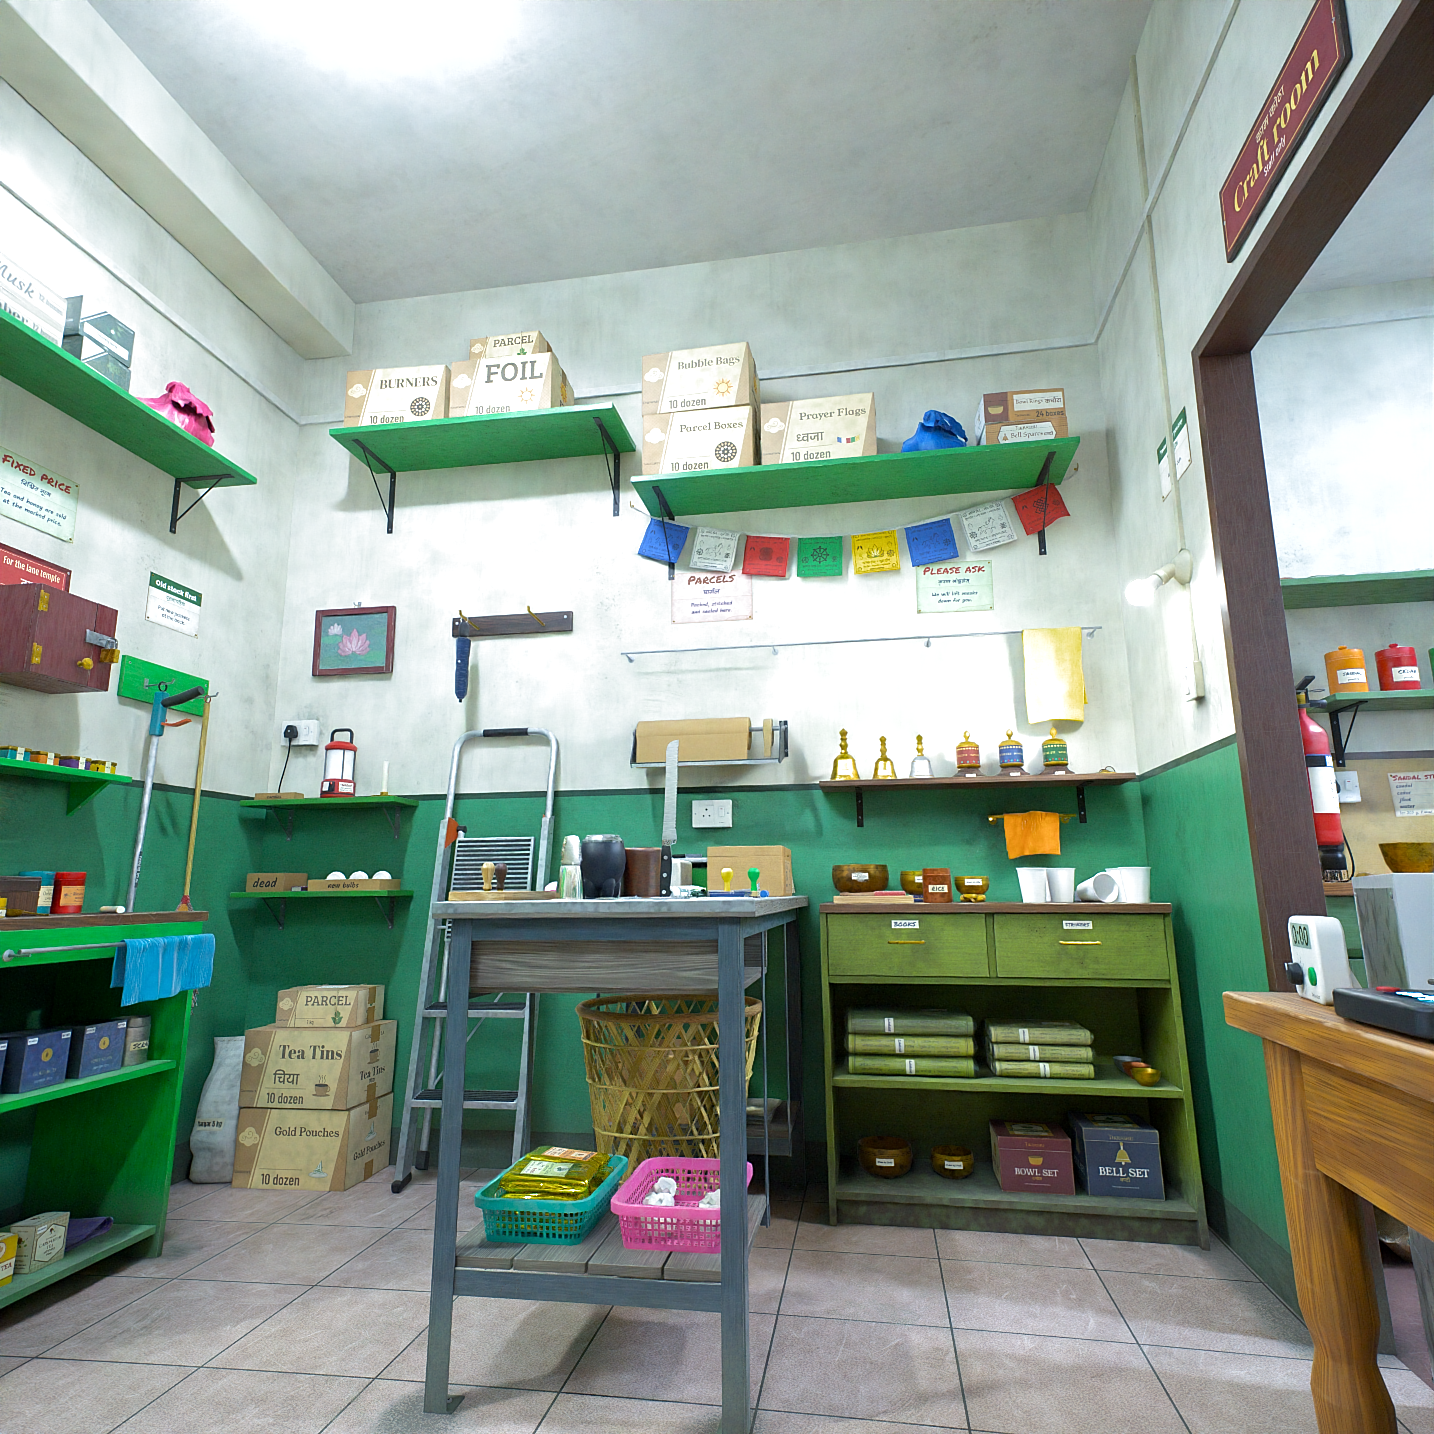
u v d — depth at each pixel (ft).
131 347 8.193
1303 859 6.181
